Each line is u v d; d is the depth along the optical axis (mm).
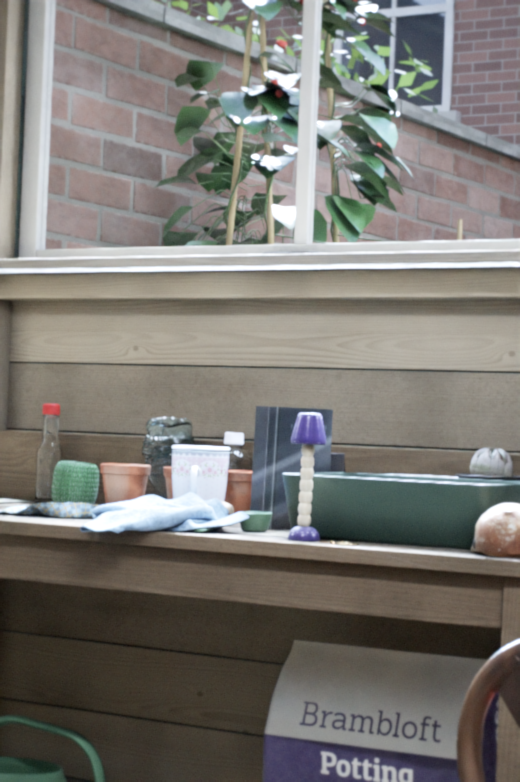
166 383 3030
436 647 2750
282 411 2526
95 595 3090
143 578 2401
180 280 2966
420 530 2281
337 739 2448
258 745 2909
